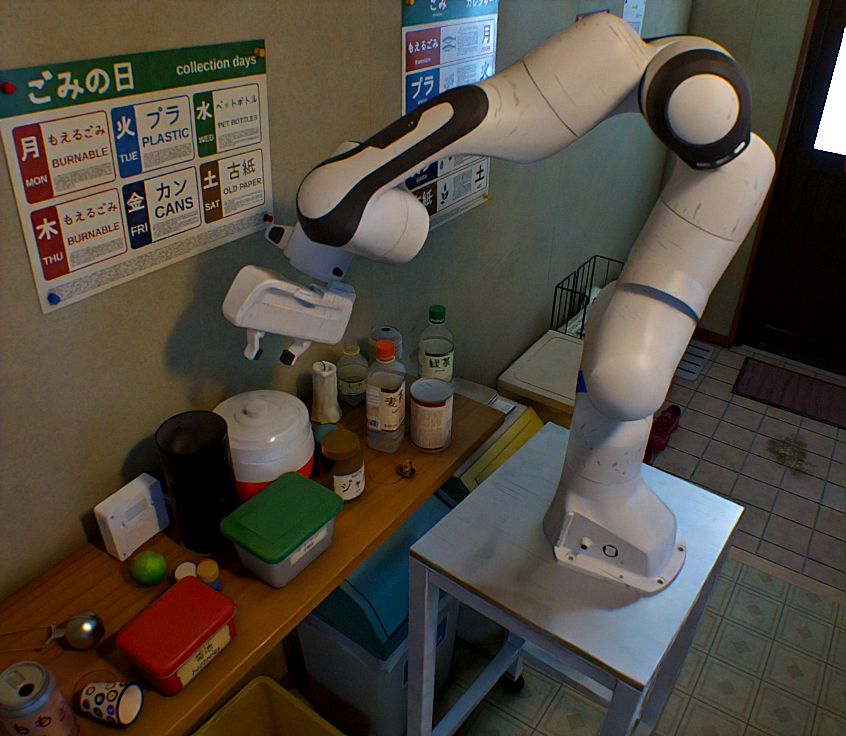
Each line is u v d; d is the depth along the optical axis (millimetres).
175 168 959
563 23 1819
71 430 947
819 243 2919
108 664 852
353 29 1168
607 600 956
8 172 762
